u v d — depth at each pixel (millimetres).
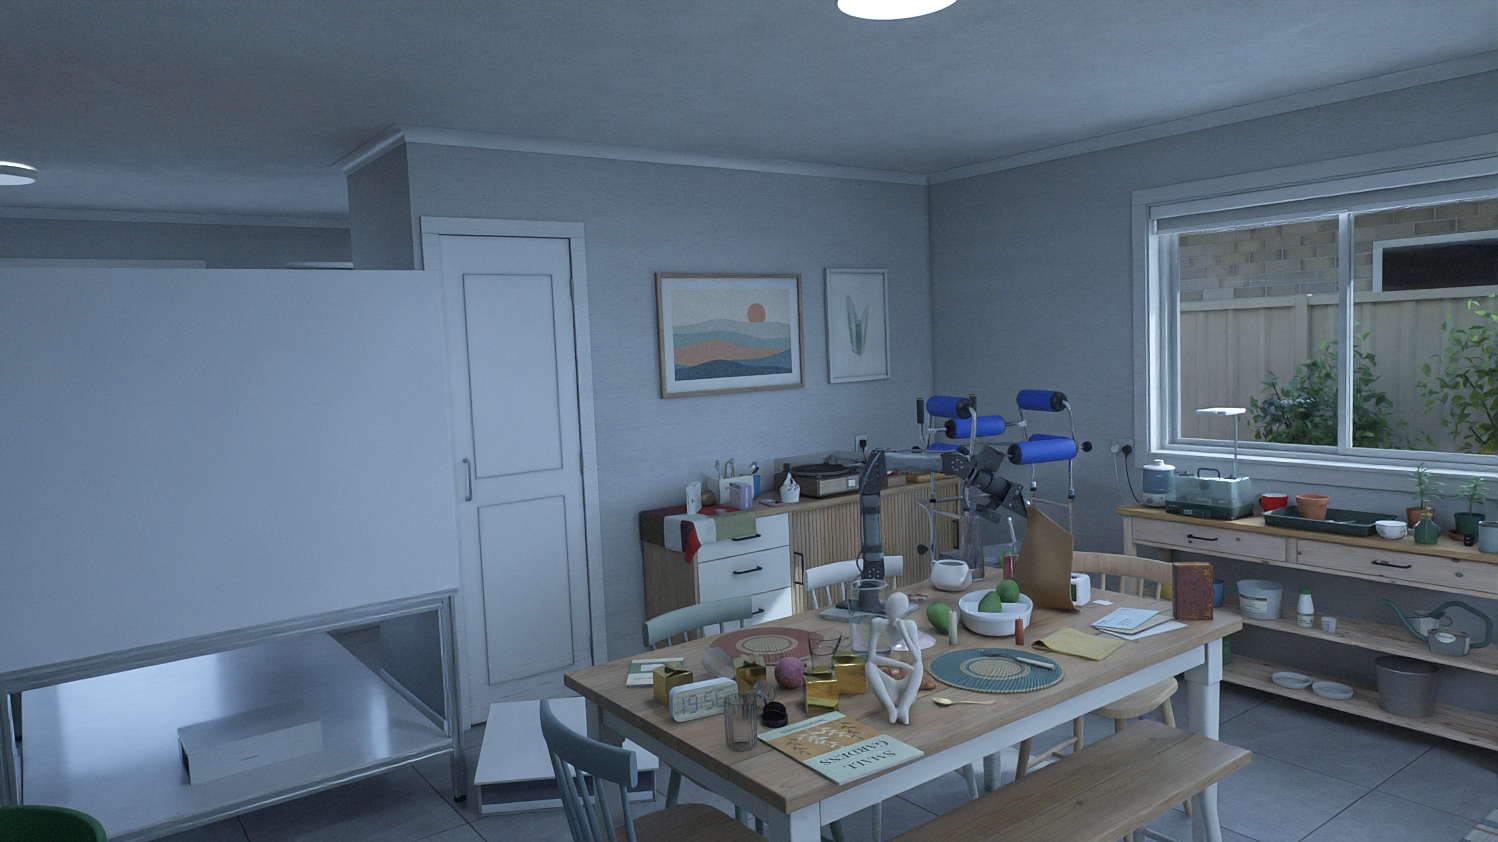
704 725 2102
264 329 2995
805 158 4892
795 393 5076
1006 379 5253
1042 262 5009
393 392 3232
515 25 2700
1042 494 5125
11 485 2641
